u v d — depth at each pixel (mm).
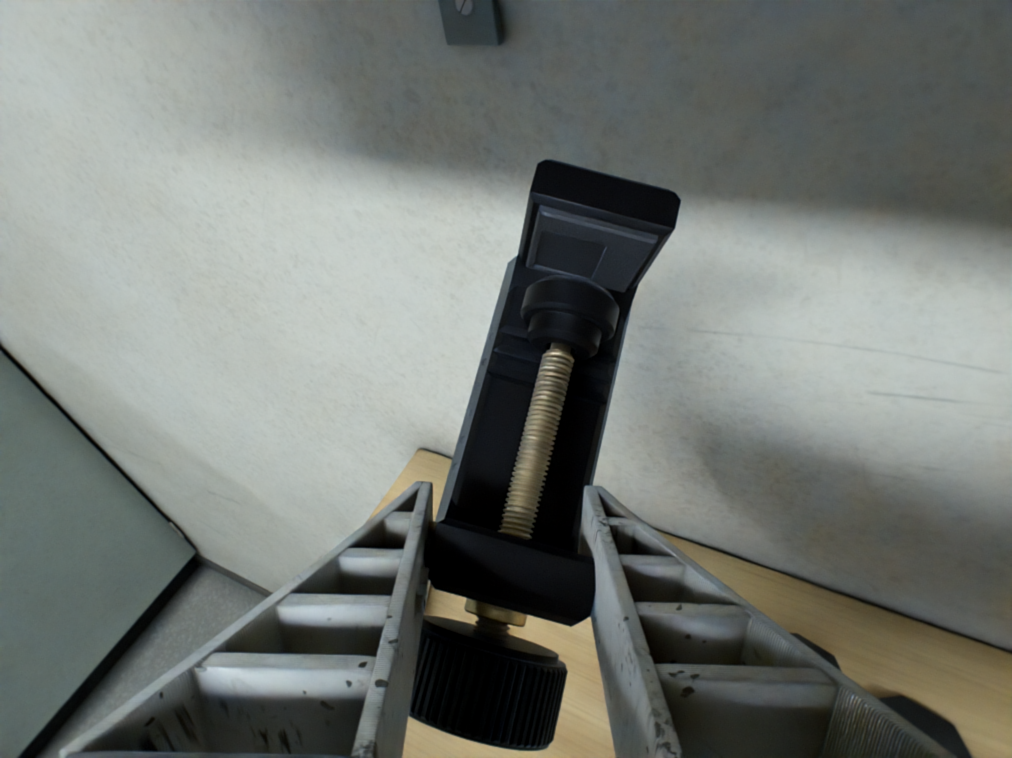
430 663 127
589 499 142
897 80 200
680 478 392
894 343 262
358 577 120
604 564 120
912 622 373
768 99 221
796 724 94
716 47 217
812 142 224
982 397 261
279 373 560
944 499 307
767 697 92
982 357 249
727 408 332
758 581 403
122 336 678
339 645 107
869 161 219
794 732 94
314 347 497
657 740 81
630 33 227
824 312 267
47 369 912
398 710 99
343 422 568
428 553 133
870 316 259
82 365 819
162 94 371
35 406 988
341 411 554
